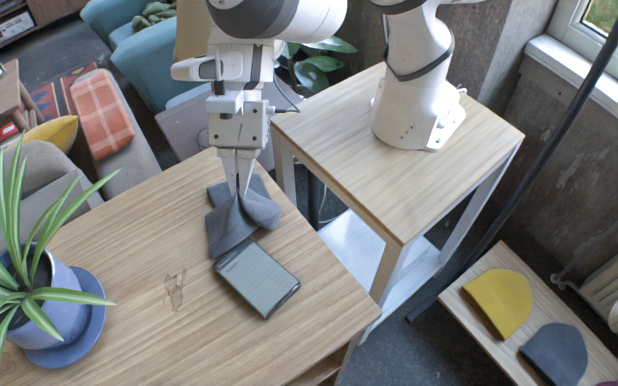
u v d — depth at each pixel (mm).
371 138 733
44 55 2387
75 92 1015
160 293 499
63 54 2365
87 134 921
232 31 334
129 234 557
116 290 500
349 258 1120
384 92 675
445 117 725
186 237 554
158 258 532
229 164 503
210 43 434
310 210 1295
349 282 510
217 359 446
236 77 430
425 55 558
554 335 987
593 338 992
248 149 494
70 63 2277
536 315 1056
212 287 506
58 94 2056
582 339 971
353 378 1132
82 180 670
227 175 510
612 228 986
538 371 946
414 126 677
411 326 1232
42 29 2675
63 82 2132
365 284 1069
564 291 1277
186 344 457
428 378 1122
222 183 596
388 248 646
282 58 1806
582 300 1249
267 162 940
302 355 451
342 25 1841
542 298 1089
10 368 418
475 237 1437
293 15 333
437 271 1273
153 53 1333
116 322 471
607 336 1152
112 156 945
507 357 985
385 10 500
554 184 1225
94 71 1205
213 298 496
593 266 1205
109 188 885
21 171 407
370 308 487
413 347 1188
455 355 1163
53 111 1956
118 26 1709
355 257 1122
